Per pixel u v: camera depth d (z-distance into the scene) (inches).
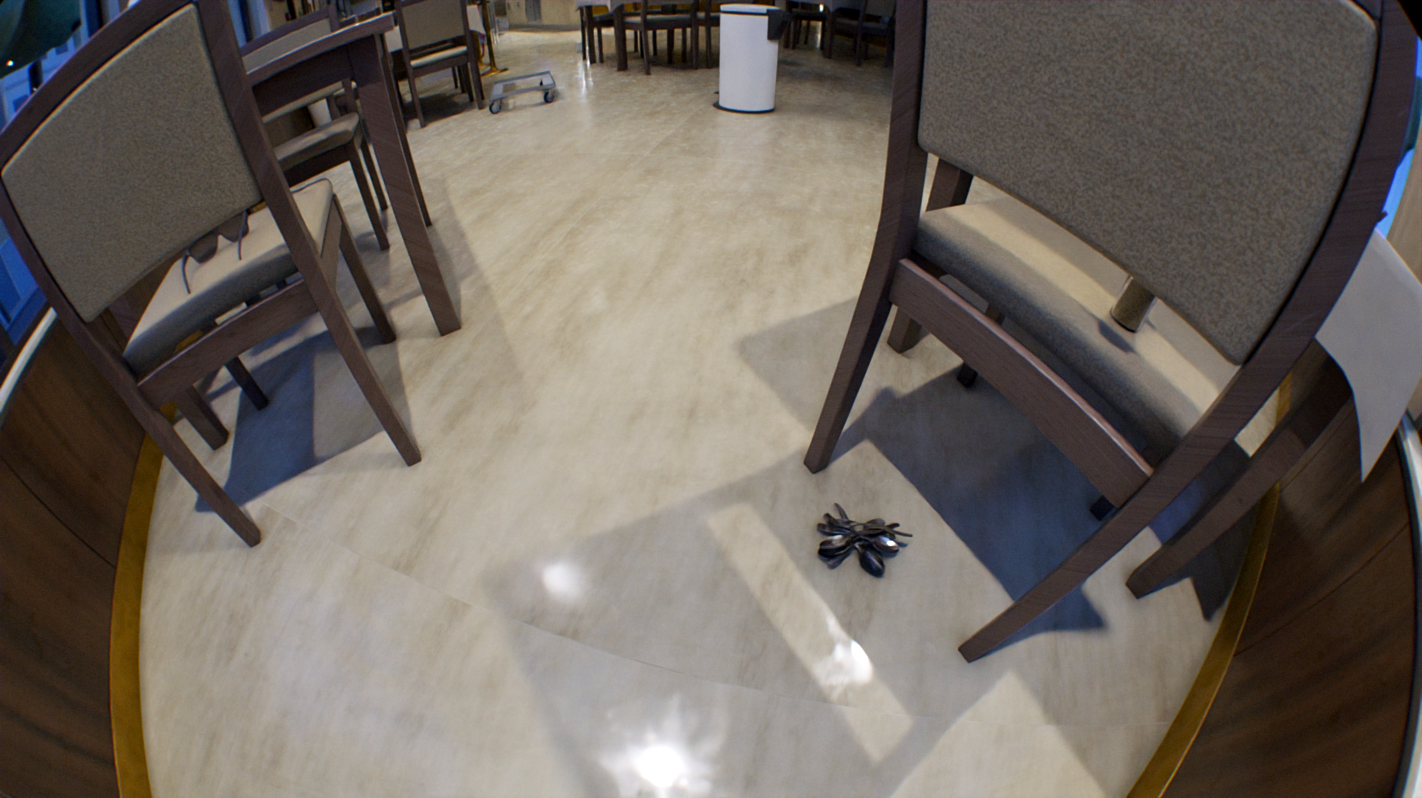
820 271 49.92
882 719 23.38
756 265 50.38
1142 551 28.55
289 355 43.21
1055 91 10.24
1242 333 8.30
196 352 19.89
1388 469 8.87
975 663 24.94
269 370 41.82
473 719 23.13
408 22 78.44
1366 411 7.62
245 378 35.04
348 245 34.45
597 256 51.78
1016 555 29.30
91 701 12.57
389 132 28.51
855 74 135.11
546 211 59.90
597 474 33.78
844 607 27.72
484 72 150.15
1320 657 9.19
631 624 27.19
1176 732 18.49
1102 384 15.59
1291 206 5.15
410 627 26.27
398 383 39.73
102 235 10.84
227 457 34.20
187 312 18.98
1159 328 16.65
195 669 21.56
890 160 18.31
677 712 24.02
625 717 23.78
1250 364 8.32
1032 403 18.16
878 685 24.63
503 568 29.19
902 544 30.25
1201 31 4.82
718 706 24.24
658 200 60.90
